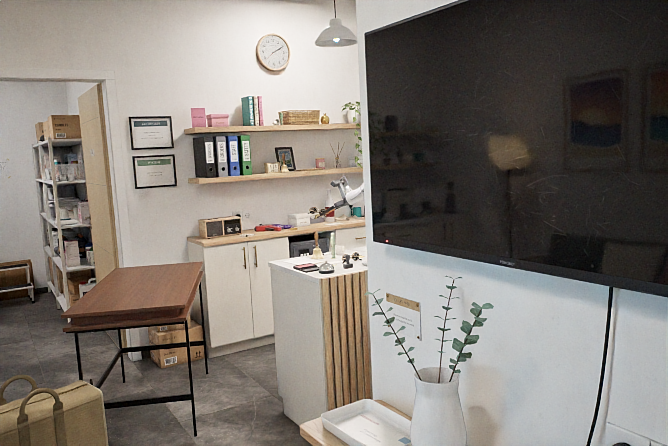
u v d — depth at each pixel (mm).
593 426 1089
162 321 2939
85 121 4900
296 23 4903
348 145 5272
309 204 5110
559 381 1180
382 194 1527
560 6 1015
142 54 4273
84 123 4956
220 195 4675
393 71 1432
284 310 3236
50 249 6041
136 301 3061
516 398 1285
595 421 1086
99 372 4215
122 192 4265
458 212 1289
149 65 4305
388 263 1644
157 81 4345
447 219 1322
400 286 1607
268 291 4533
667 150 884
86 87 5626
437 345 1498
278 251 4551
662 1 867
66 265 5496
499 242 1195
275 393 3692
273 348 4540
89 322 2932
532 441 1259
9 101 6552
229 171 4460
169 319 2943
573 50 1002
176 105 4433
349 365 2978
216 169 4422
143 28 4262
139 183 4330
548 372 1201
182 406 3570
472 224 1256
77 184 6872
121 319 2953
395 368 1670
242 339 4451
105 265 4822
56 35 3969
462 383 1432
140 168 4325
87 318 2928
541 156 1083
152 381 3994
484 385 1367
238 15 4632
